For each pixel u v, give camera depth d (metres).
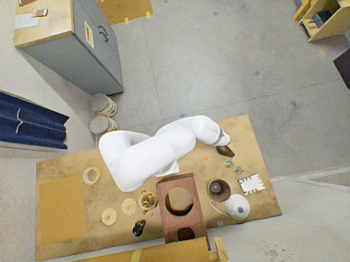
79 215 0.782
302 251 0.452
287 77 1.617
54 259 0.742
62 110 1.220
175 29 1.911
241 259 0.473
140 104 1.725
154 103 1.710
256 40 1.756
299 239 0.508
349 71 1.472
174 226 0.548
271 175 1.418
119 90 1.701
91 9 1.303
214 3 1.939
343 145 1.413
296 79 1.602
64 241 0.762
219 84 1.680
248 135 0.786
